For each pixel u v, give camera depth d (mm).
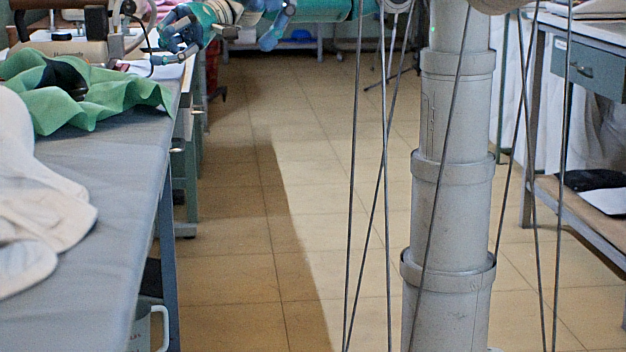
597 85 2490
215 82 5678
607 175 2964
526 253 2928
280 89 5870
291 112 5148
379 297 2588
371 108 5250
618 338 2325
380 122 4877
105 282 614
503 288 2648
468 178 1390
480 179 1399
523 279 2714
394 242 3035
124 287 609
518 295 2597
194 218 3228
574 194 2916
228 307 2524
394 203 3459
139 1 3075
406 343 1529
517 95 3770
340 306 2528
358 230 3156
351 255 2917
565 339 2321
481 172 1396
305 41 7014
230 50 7396
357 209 3388
